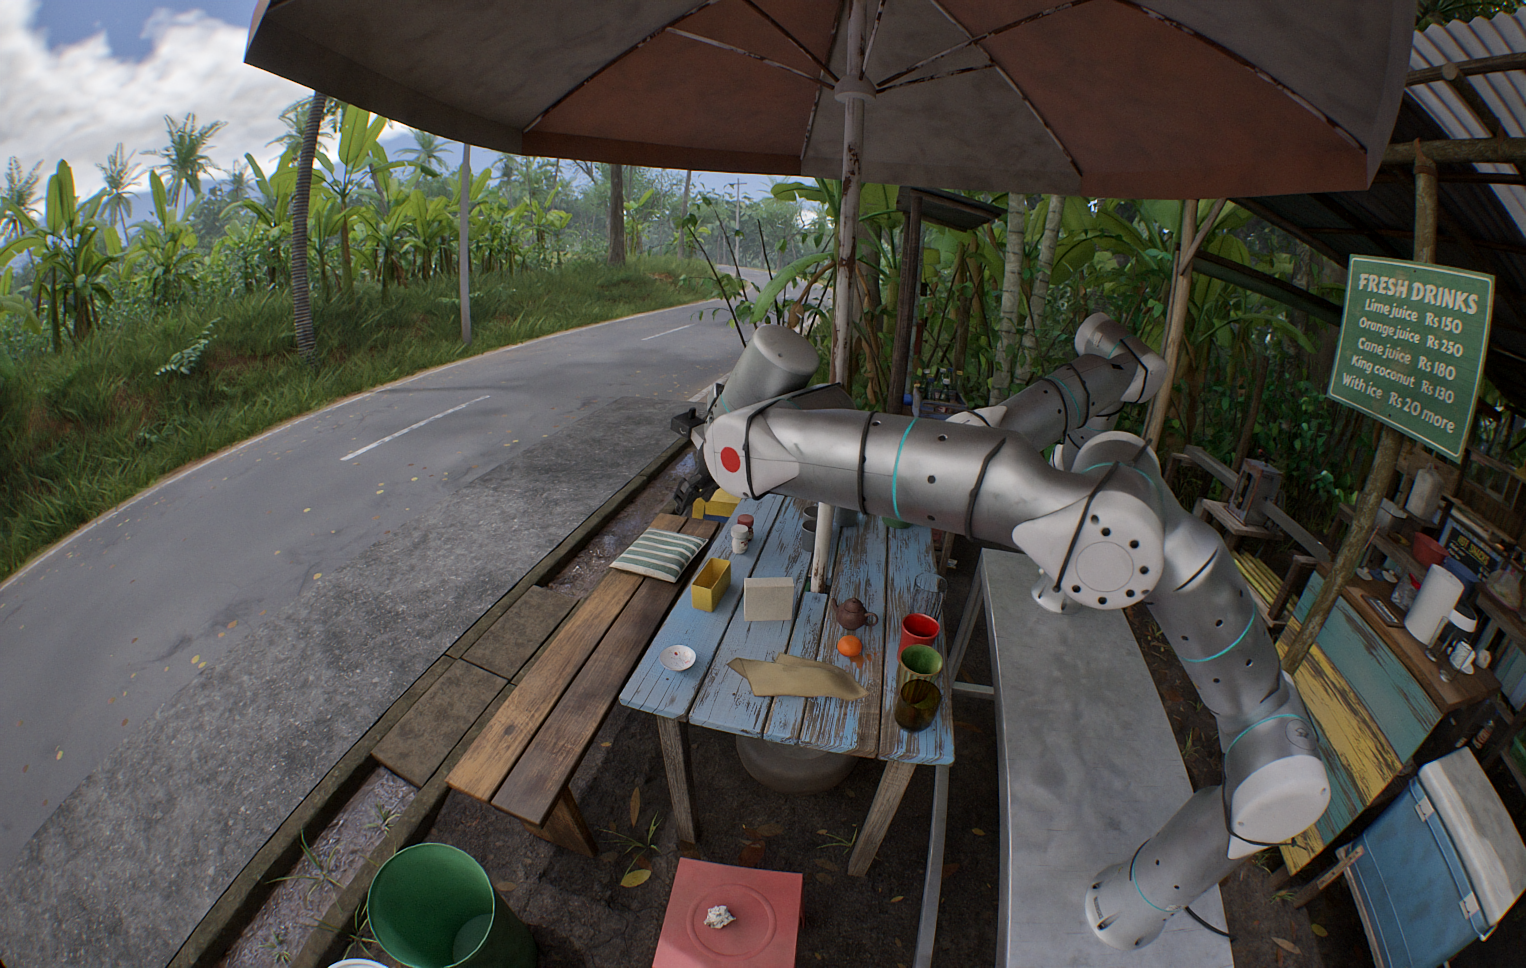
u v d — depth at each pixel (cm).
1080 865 54.4
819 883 111.2
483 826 114.8
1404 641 58.0
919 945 82.8
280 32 29.8
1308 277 258.8
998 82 103.7
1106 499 33.2
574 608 212.4
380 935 52.9
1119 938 39.8
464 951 76.4
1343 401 88.8
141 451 305.2
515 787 91.0
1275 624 123.6
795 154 174.4
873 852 105.4
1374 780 51.0
